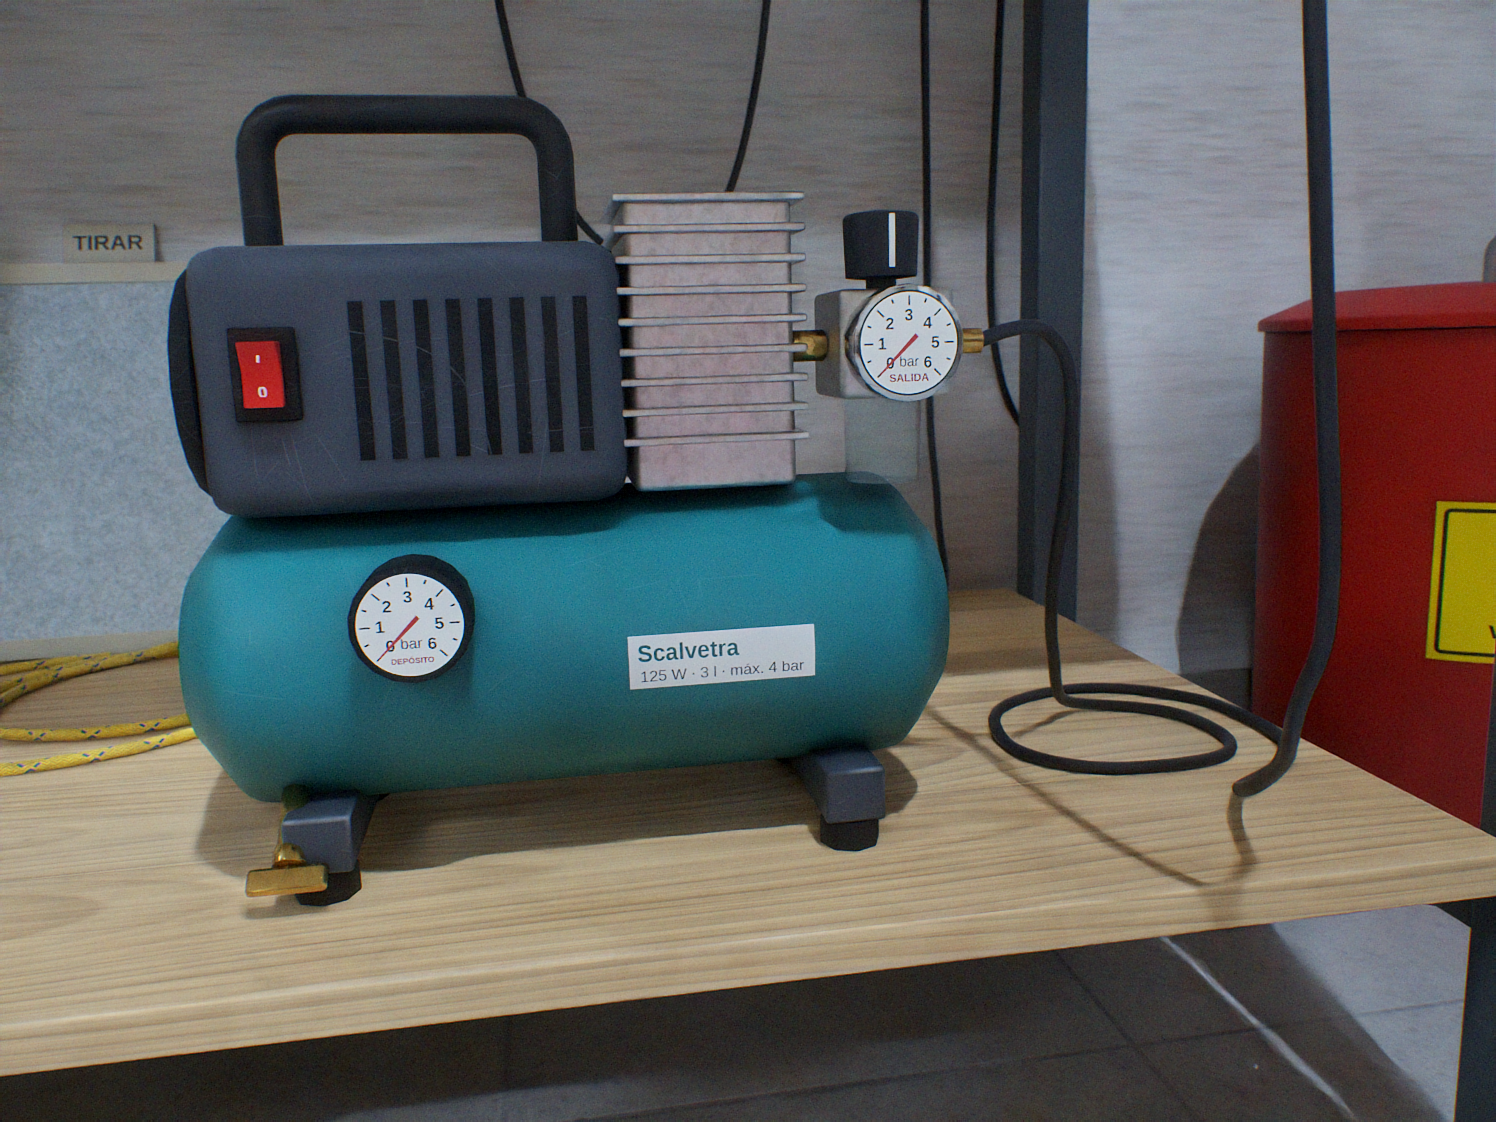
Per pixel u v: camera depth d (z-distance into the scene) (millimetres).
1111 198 955
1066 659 730
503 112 448
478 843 484
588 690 439
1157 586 1021
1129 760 555
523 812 515
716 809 512
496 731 439
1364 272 1004
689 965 398
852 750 480
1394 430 744
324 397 415
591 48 868
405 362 418
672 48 878
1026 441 891
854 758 471
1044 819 491
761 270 446
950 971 715
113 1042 369
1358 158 985
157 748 614
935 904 420
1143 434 995
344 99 439
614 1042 653
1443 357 719
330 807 436
